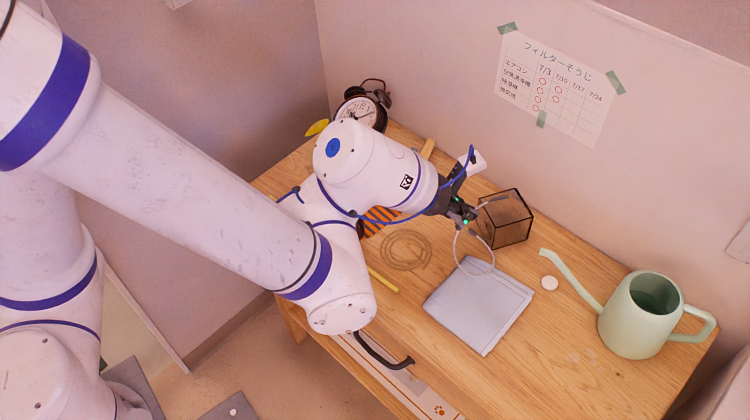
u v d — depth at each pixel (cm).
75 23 95.3
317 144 84.5
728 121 77.6
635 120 88.5
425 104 125.2
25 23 43.7
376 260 113.2
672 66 78.8
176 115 121.1
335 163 80.7
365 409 167.2
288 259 69.3
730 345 102.4
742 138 77.6
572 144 101.1
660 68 80.3
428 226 117.6
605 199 103.3
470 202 120.8
